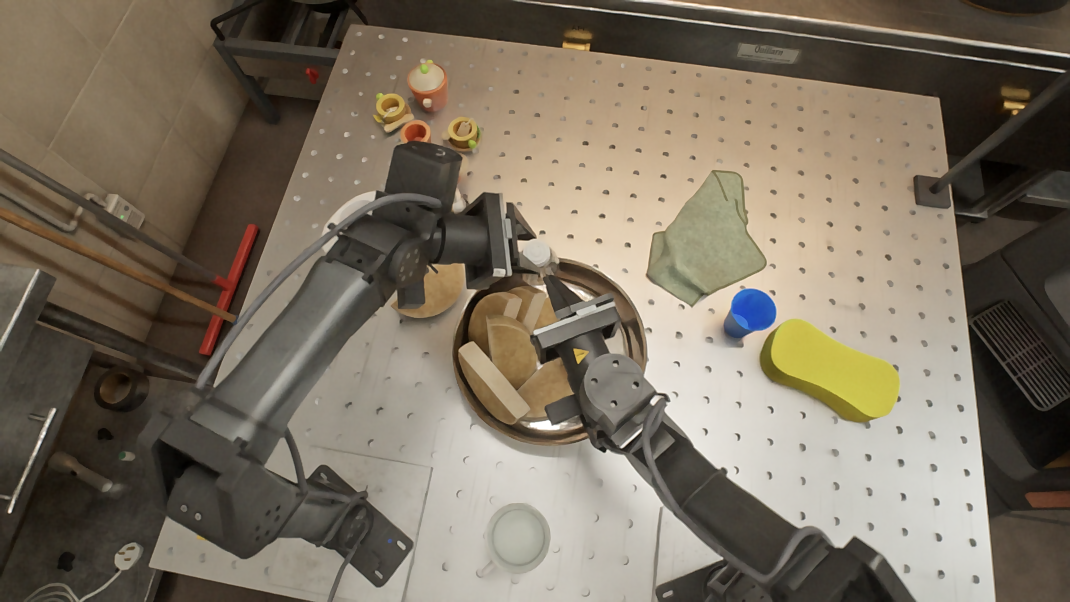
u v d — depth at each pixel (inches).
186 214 71.71
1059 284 42.33
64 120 52.94
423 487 32.25
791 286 37.26
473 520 32.14
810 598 15.47
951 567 31.03
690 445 21.83
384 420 34.22
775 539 17.39
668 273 36.91
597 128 41.92
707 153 41.08
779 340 33.88
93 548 52.18
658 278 36.98
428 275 35.28
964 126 49.85
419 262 21.61
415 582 30.98
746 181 40.20
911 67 44.92
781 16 42.79
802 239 38.51
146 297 66.95
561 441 31.70
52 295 54.42
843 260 37.92
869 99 42.84
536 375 33.71
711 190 39.46
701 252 37.36
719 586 25.48
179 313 69.10
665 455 22.35
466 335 35.00
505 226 24.89
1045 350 53.07
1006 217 73.37
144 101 62.14
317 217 39.33
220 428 15.93
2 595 50.67
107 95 57.22
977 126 49.56
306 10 68.35
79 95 54.07
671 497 19.97
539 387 33.45
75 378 38.87
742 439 33.69
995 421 54.43
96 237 58.59
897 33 42.28
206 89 71.77
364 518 28.30
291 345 17.66
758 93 43.06
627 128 41.91
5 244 49.02
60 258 54.72
